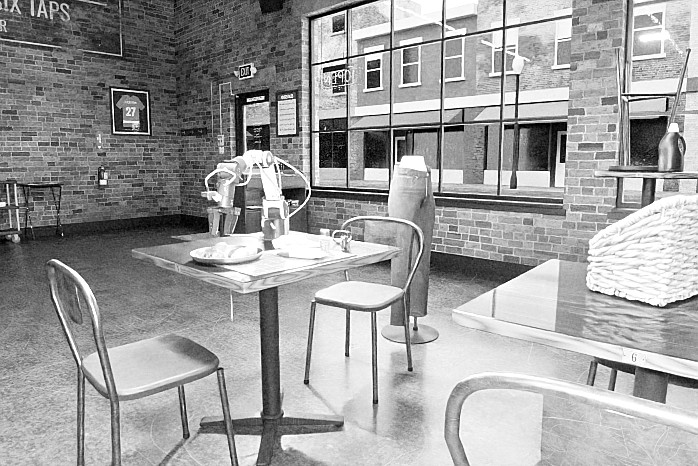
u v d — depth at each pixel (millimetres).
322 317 3387
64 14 7019
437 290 4099
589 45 3850
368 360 2649
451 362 2617
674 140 2744
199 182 8231
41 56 6857
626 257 1150
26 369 2475
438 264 5075
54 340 2897
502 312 1075
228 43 7262
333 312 3500
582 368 2517
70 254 5650
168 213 8608
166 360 1557
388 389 2306
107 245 6278
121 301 3744
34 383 2318
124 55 7750
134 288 4136
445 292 4035
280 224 2062
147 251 1806
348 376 2449
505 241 4538
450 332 3083
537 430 1932
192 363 1528
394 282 2900
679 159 2749
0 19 6420
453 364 2591
